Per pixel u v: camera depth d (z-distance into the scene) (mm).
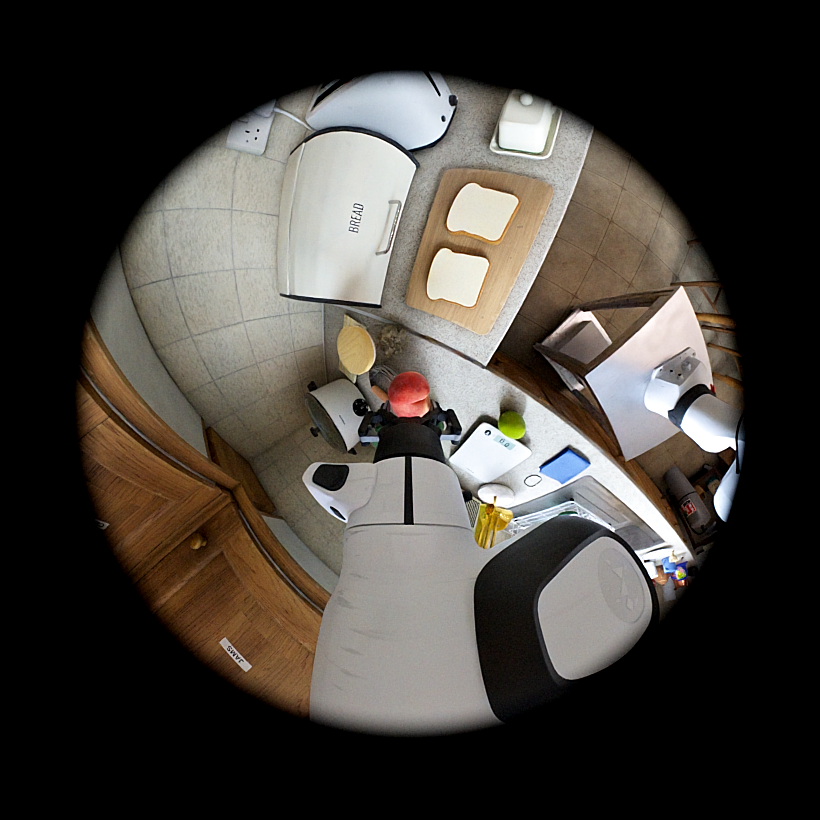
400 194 149
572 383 657
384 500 68
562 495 308
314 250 182
